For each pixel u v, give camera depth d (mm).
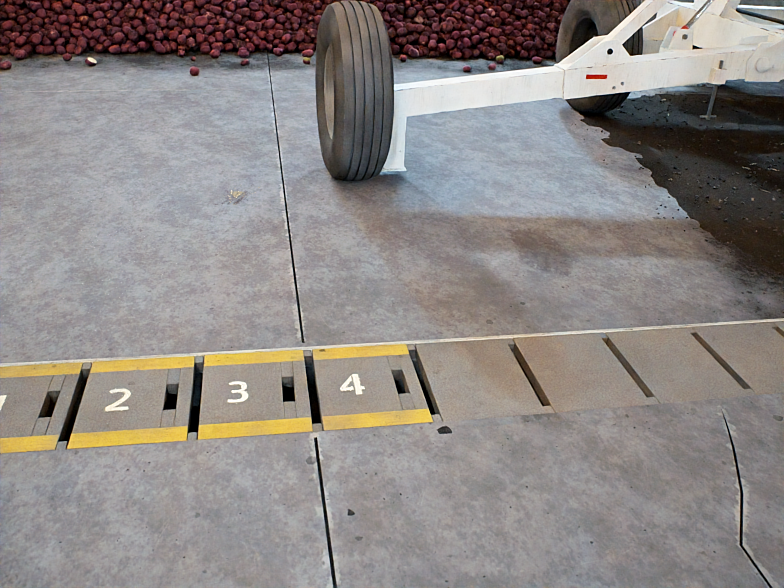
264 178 3282
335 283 2449
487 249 2739
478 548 1485
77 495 1555
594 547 1500
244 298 2332
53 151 3483
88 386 1893
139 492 1573
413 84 3230
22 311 2197
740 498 1643
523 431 1820
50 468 1621
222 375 1966
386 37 2858
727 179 3575
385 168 3333
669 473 1706
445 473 1675
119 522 1496
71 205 2921
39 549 1421
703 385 2030
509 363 2084
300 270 2519
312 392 2135
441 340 2171
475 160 3642
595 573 1441
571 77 3309
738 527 1562
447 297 2402
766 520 1583
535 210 3102
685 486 1670
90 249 2584
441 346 2145
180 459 1671
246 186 3186
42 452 1665
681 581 1430
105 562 1405
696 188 3442
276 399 1887
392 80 2862
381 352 2102
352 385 1957
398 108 3206
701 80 3467
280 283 2431
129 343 2076
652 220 3072
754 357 2169
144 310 2238
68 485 1579
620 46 3298
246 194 3105
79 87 4567
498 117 4370
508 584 1409
